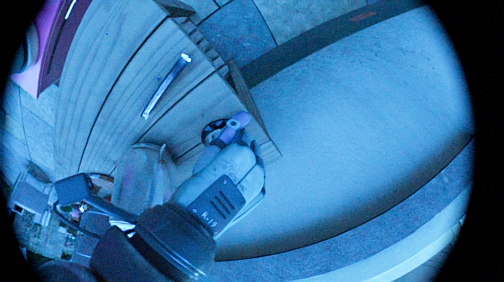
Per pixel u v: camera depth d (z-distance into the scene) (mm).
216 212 96
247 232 370
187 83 182
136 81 162
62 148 207
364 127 316
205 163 116
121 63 137
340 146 339
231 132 142
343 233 210
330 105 413
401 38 305
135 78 158
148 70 156
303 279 204
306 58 594
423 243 101
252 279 252
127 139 236
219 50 788
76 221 2795
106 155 257
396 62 302
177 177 364
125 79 155
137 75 156
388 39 349
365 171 271
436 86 181
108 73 140
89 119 181
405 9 307
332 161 335
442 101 162
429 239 95
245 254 337
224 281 278
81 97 148
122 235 59
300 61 608
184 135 255
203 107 217
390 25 360
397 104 268
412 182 183
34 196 1090
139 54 137
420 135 200
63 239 3020
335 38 542
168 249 62
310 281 199
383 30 380
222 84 193
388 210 177
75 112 162
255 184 122
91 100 158
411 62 259
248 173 119
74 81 126
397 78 287
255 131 276
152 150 234
